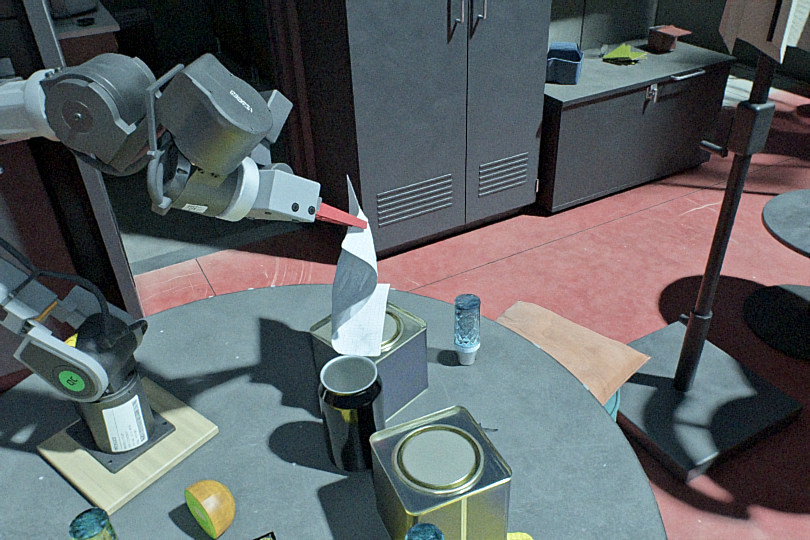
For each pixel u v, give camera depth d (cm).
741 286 269.3
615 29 357.2
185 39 570.2
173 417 78.2
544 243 302.4
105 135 50.2
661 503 186.5
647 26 367.1
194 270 295.5
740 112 163.6
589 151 311.7
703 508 184.7
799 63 464.3
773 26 142.6
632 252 293.3
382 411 69.1
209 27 574.8
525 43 272.5
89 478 71.2
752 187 338.8
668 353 228.2
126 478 71.0
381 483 62.5
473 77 268.3
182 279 289.9
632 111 312.6
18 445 77.1
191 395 82.8
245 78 521.2
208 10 567.8
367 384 72.3
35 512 69.3
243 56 516.3
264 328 93.3
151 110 49.3
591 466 71.3
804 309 248.0
